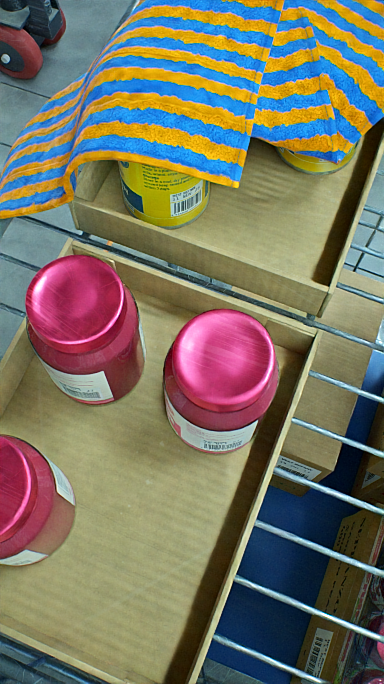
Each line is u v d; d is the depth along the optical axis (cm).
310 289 46.9
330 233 52.7
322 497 119.7
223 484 45.2
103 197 53.9
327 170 54.4
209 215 53.3
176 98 42.2
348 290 51.4
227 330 37.2
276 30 45.4
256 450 46.1
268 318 45.7
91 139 42.9
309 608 42.5
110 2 193.7
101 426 46.7
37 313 37.5
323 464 93.5
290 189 54.3
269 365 36.3
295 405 43.1
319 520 118.1
